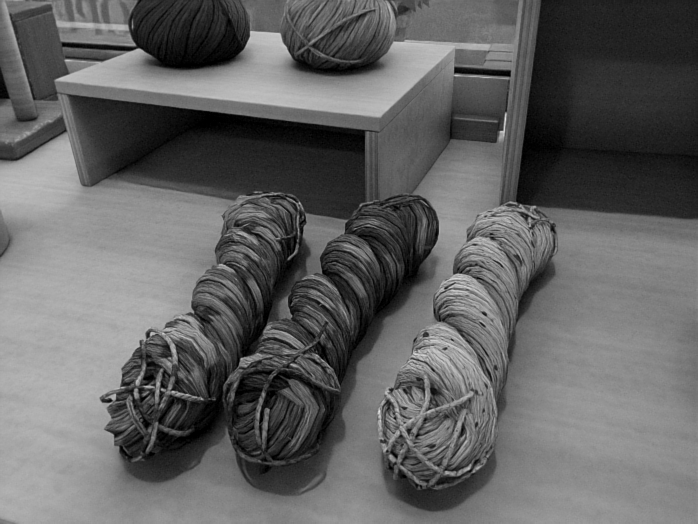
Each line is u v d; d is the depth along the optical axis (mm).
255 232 432
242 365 311
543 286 452
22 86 685
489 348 329
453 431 287
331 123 478
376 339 405
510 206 510
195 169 638
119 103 622
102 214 559
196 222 543
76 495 309
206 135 718
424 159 601
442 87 615
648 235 509
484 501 301
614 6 588
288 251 439
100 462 326
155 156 668
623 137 647
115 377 380
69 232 532
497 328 339
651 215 538
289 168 635
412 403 299
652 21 588
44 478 318
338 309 355
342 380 346
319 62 553
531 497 303
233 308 359
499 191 582
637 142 647
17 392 370
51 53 812
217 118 765
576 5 595
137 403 297
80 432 343
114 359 394
